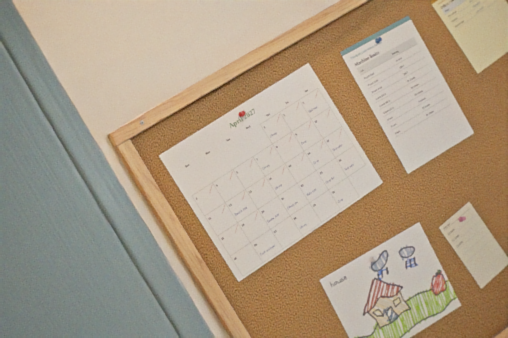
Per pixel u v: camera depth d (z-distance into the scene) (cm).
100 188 48.7
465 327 174.0
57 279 47.1
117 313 47.7
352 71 174.6
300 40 172.9
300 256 167.5
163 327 48.2
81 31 163.6
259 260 165.4
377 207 172.5
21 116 47.7
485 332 174.9
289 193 168.4
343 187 171.2
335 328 167.4
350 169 172.0
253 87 169.3
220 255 163.8
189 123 165.4
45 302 46.8
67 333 46.9
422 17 180.1
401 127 175.8
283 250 166.7
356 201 171.6
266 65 170.5
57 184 47.8
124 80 164.5
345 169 171.8
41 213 47.4
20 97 47.8
